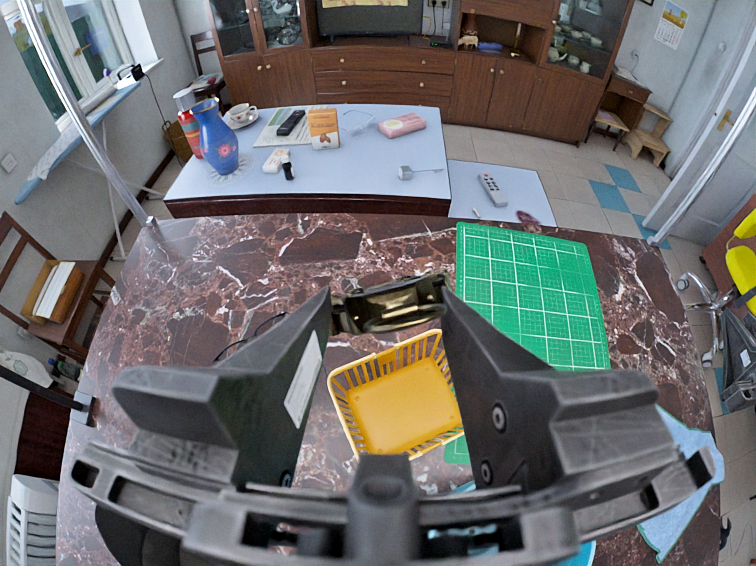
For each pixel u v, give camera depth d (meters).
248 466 0.062
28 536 0.353
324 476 0.396
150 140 1.889
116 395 0.051
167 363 0.479
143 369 0.053
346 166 0.895
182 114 0.806
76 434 0.394
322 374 0.475
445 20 1.812
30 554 0.329
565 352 0.479
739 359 0.143
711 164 0.380
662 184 2.042
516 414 0.064
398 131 0.956
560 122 2.018
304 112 1.053
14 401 0.619
